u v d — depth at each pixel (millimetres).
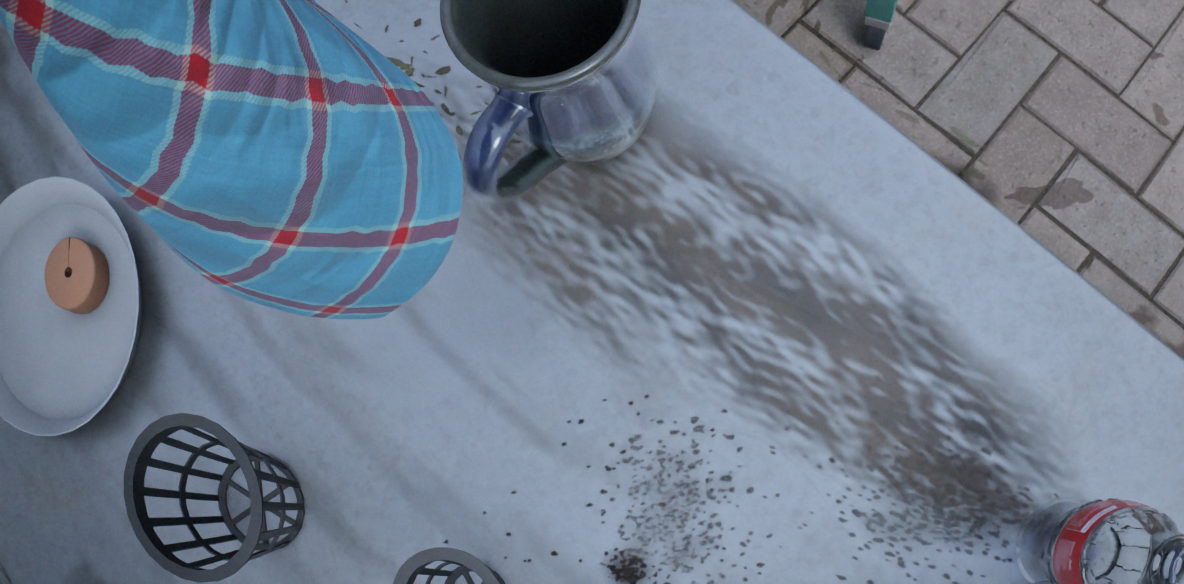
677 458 490
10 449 478
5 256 525
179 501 439
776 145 553
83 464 478
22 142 560
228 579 457
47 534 458
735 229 535
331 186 307
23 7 186
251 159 269
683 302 521
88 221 535
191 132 246
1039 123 1459
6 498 465
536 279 526
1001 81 1484
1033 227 1398
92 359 501
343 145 308
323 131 297
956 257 527
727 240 533
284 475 483
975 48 1507
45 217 536
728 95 564
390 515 476
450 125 560
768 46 575
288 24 288
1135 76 1486
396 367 507
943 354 507
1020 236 531
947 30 1519
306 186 295
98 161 242
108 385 495
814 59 1502
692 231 534
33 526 459
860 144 552
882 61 1500
